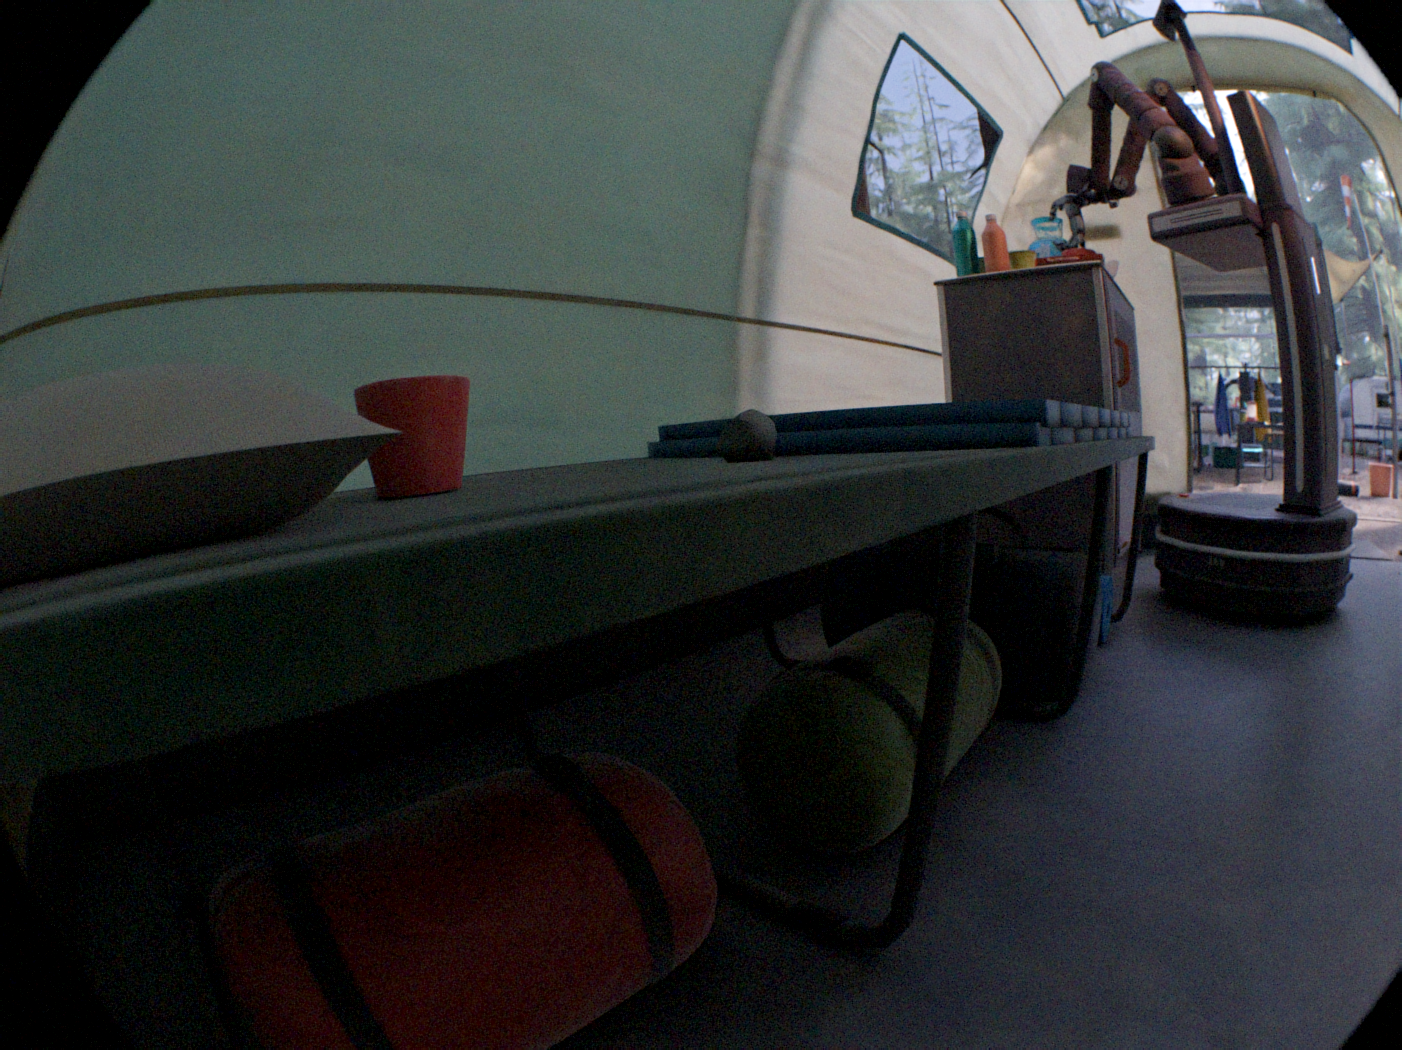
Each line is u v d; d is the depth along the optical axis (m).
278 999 0.217
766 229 1.326
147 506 0.165
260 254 0.602
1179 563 1.294
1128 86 1.150
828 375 1.593
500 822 0.385
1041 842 0.591
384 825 0.369
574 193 0.938
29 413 0.119
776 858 0.632
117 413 0.155
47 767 0.058
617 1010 0.416
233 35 0.421
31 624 0.060
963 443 0.650
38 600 0.087
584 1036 0.384
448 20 0.643
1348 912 0.293
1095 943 0.421
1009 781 0.729
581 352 1.035
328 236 0.668
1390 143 0.865
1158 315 1.859
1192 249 1.243
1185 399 1.853
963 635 0.387
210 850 0.540
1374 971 0.181
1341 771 0.518
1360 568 1.367
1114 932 0.426
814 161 1.342
